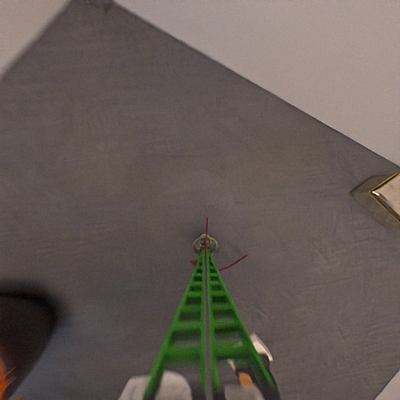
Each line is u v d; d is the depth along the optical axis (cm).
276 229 23.8
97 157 22.0
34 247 21.8
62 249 22.0
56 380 22.5
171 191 22.7
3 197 21.4
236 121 23.0
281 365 24.5
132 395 22.1
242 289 23.8
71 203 21.9
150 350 23.2
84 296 22.4
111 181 22.2
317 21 13.9
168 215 22.8
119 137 22.1
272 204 23.7
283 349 24.4
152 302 23.0
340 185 24.2
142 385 22.1
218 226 23.3
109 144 22.0
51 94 21.4
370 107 18.5
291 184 23.8
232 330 7.4
